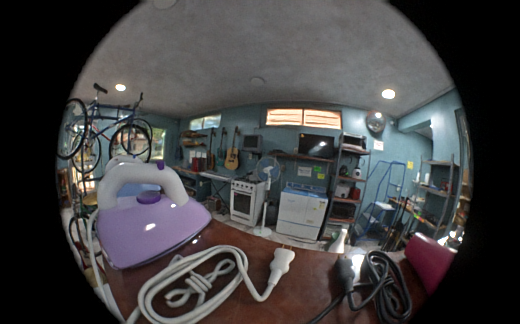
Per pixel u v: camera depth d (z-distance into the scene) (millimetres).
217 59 1033
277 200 2226
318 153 1860
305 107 2087
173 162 3688
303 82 1487
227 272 107
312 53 836
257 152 2166
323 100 1903
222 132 2691
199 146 3202
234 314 54
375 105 1367
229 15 381
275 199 2341
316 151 1868
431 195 443
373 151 1655
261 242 184
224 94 2109
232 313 54
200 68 1162
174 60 823
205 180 2893
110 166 134
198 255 114
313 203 1690
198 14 274
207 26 462
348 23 265
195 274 85
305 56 916
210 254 123
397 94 761
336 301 58
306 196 1727
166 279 59
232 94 2122
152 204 109
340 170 1618
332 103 1874
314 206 1686
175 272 76
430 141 815
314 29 489
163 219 114
